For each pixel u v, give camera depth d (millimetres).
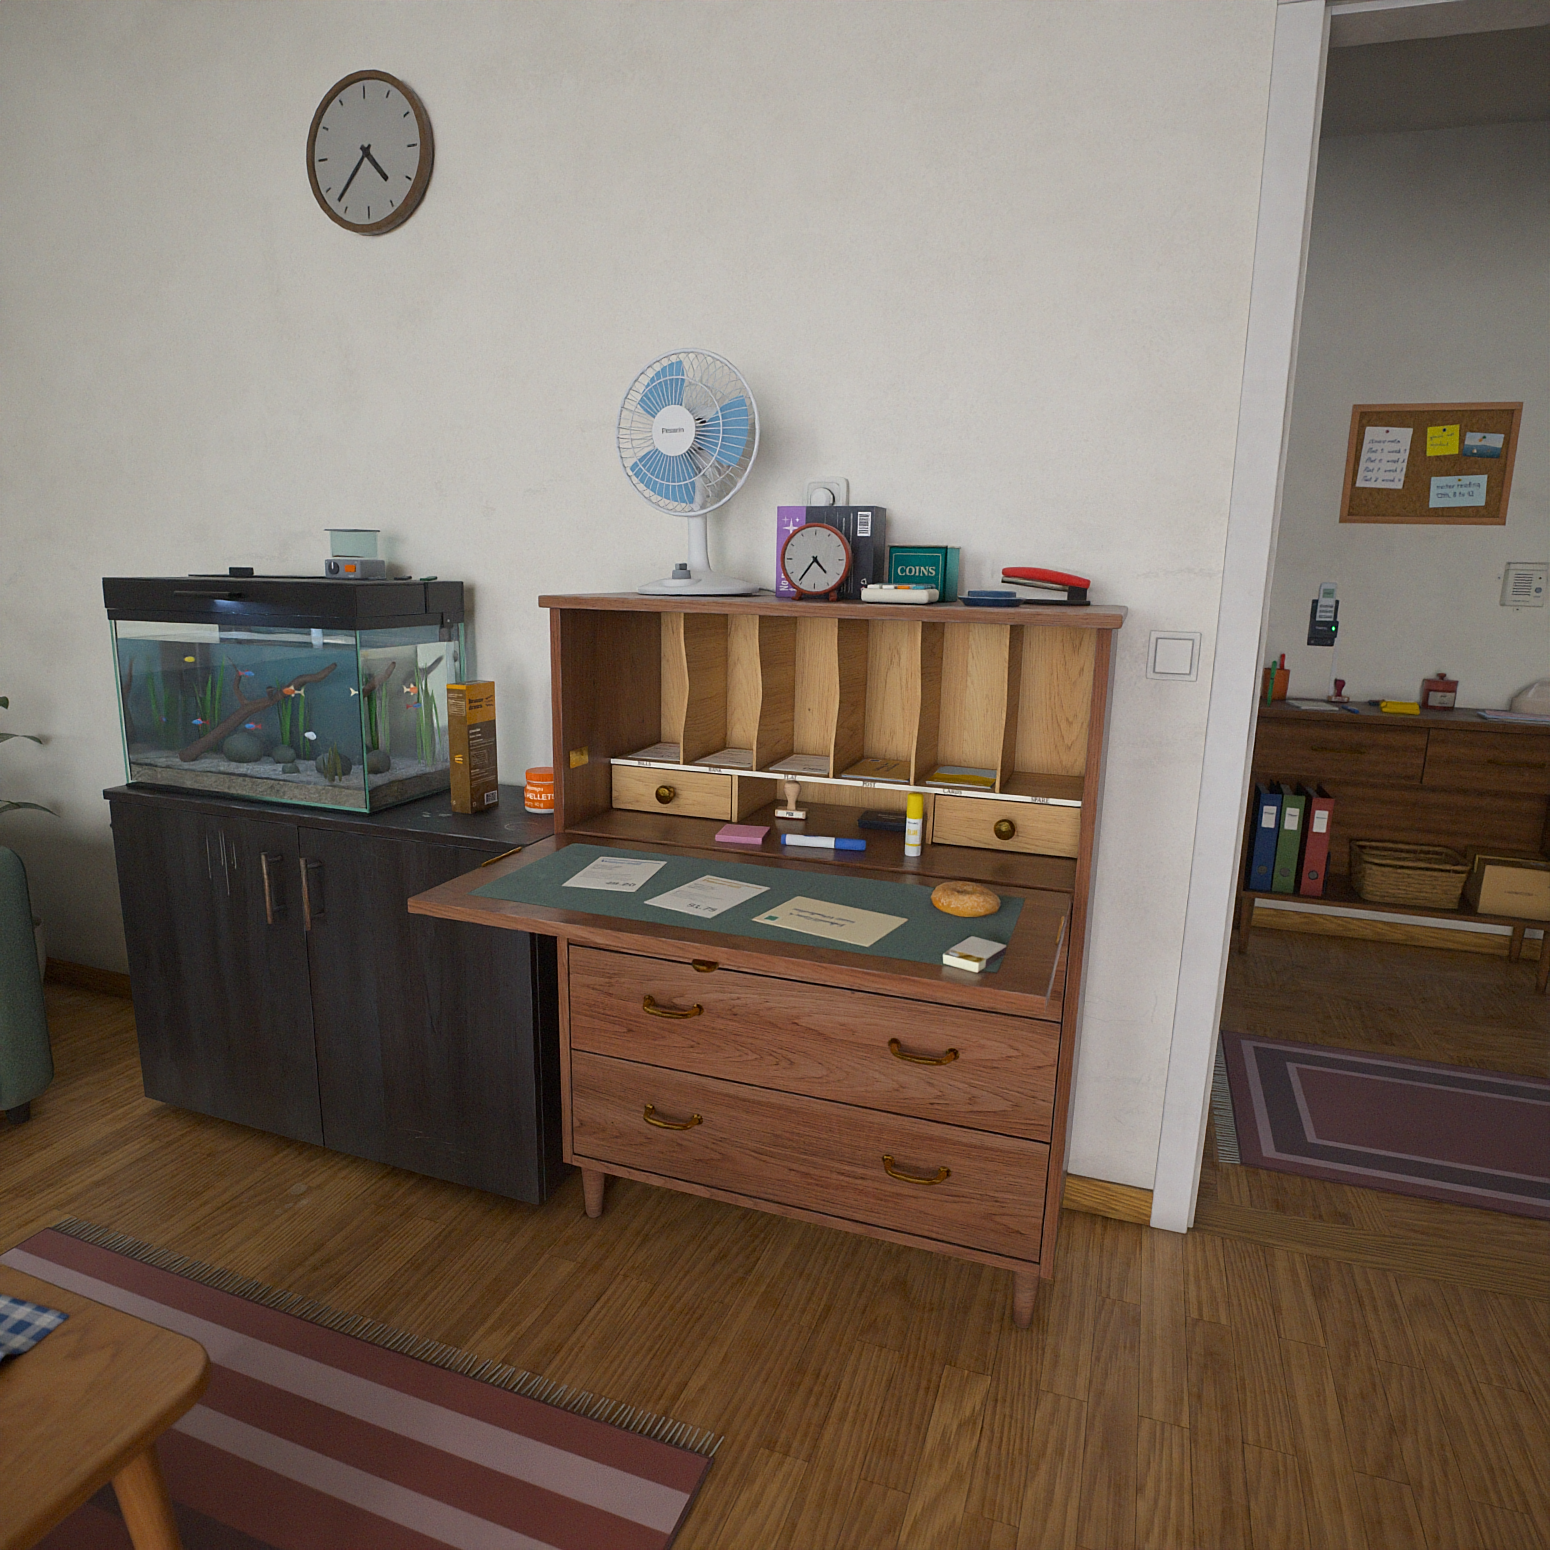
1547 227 2897
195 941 2051
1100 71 1575
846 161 1731
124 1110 2210
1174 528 1665
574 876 1453
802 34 1716
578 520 2035
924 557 1644
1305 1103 2331
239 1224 1839
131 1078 2347
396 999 1892
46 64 2285
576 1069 1804
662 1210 1915
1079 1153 1923
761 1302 1677
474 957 1809
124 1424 840
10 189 2392
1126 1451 1394
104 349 2380
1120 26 1554
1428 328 3046
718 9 1755
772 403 1856
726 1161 1731
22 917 2051
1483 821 3225
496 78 1919
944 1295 1700
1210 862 1729
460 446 2096
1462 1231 1877
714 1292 1698
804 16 1709
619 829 1723
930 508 1794
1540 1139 2183
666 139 1830
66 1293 990
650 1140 1778
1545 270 2918
